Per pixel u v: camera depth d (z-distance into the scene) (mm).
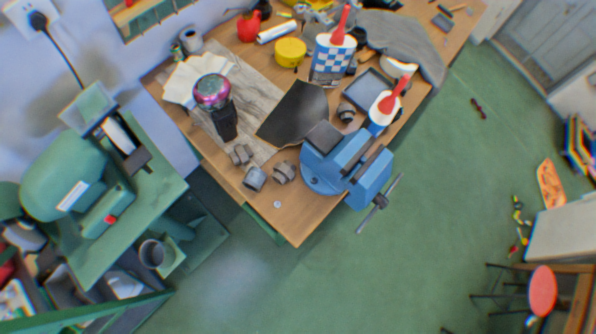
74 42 420
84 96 346
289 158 641
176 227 1011
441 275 1365
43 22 294
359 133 496
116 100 665
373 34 847
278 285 1272
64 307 561
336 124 690
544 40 1920
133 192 527
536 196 1671
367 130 550
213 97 496
